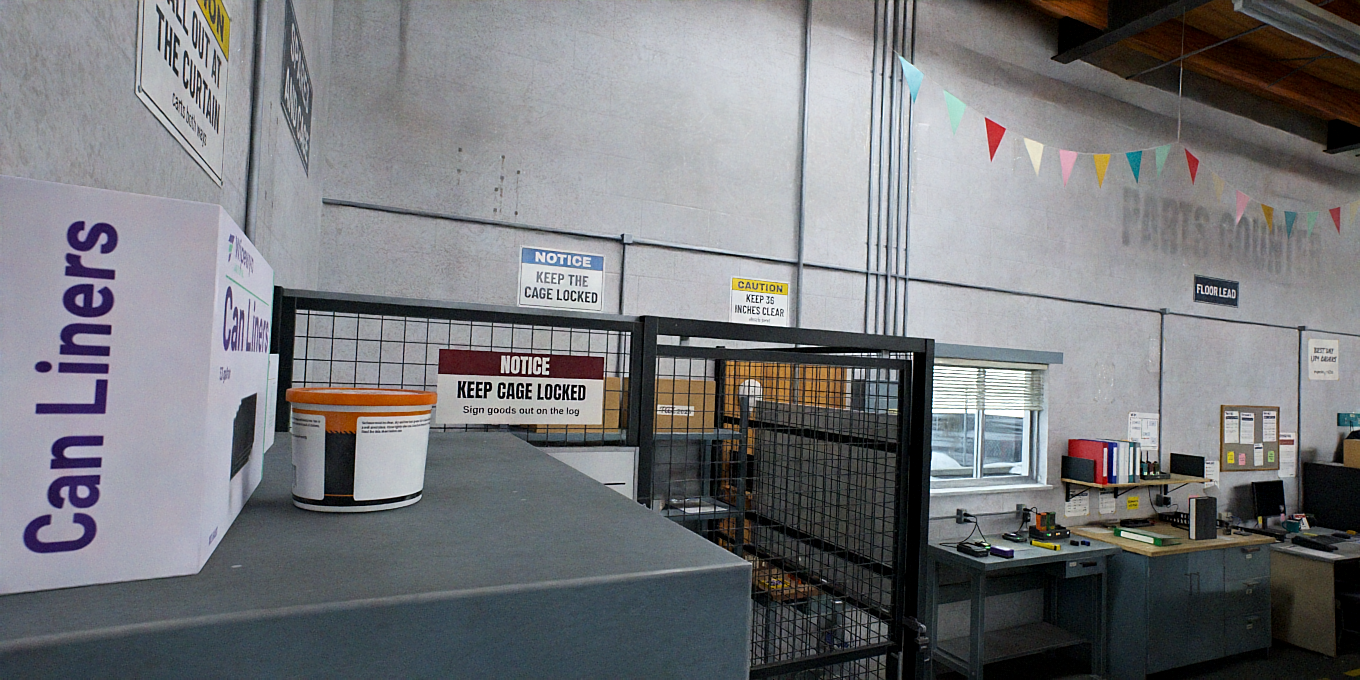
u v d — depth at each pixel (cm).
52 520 31.6
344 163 279.3
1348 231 669.5
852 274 398.0
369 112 283.6
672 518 298.9
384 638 31.7
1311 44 513.5
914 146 421.0
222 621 28.9
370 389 58.8
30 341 31.3
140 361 33.1
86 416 32.2
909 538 224.1
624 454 171.9
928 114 426.6
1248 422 588.7
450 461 76.9
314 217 247.3
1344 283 666.0
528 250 313.1
